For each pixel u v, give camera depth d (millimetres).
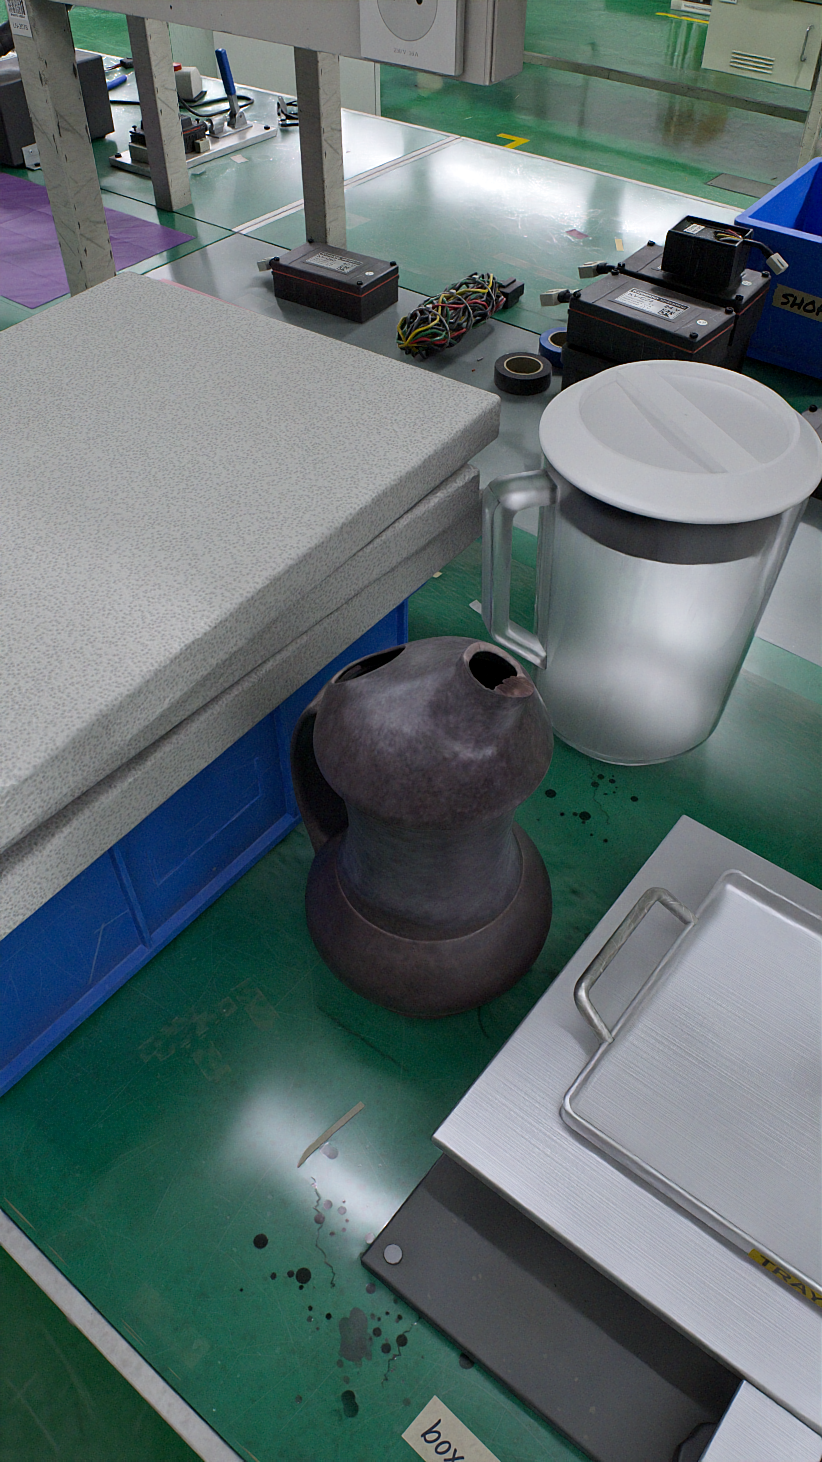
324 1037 590
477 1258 497
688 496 540
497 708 428
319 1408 463
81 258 1033
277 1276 502
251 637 512
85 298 718
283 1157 543
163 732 508
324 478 560
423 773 438
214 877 648
